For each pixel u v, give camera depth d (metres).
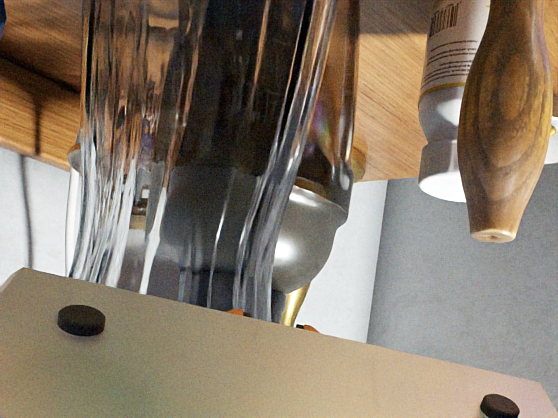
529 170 0.188
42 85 0.520
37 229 0.547
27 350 0.087
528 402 0.115
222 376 0.095
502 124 0.184
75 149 0.402
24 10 0.427
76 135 0.545
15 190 0.530
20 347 0.087
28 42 0.470
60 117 0.533
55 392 0.081
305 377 0.101
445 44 0.335
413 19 0.380
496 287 0.809
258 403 0.091
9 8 0.427
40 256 0.551
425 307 0.863
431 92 0.339
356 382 0.104
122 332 0.097
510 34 0.188
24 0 0.415
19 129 0.509
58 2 0.412
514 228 0.192
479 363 0.813
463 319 0.831
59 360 0.087
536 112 0.186
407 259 0.886
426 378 0.111
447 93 0.332
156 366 0.092
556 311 0.764
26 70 0.509
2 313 0.092
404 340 0.877
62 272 0.567
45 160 0.532
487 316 0.813
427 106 0.341
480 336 0.815
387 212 0.912
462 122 0.193
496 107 0.185
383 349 0.116
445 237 0.856
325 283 0.834
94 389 0.084
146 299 0.107
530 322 0.781
